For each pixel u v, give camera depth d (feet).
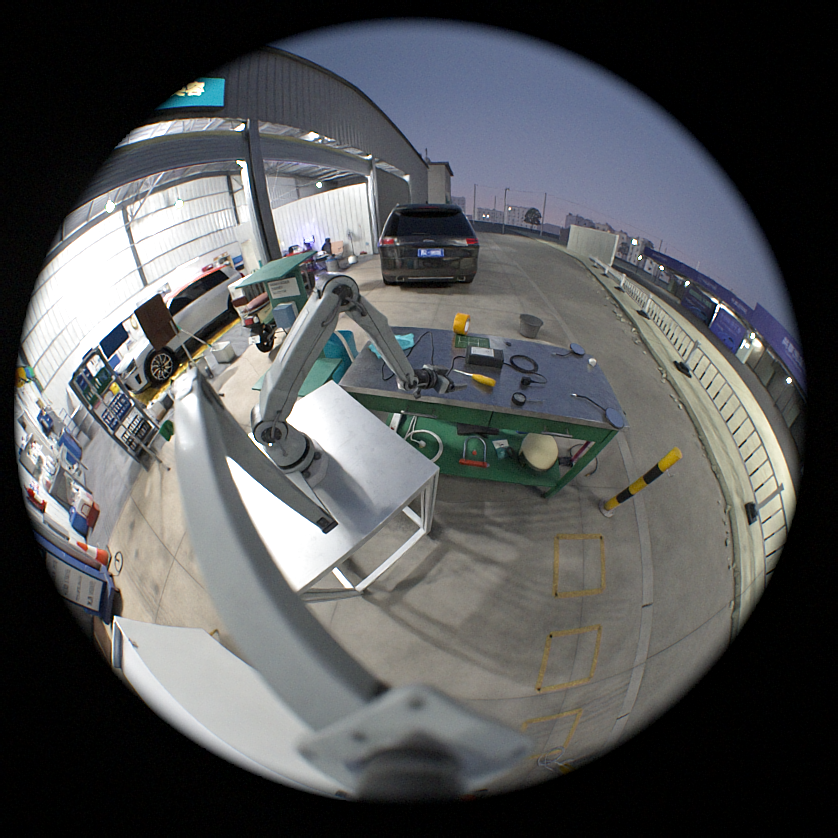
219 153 3.433
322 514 1.333
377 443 2.296
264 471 0.833
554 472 4.213
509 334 9.361
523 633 2.590
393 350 1.746
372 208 20.623
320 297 1.193
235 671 1.314
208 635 1.857
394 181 23.536
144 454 5.415
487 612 3.015
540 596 3.046
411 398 2.931
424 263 11.163
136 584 2.046
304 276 15.311
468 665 2.303
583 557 3.383
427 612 3.125
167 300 8.201
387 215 24.902
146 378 7.552
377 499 1.892
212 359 9.846
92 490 3.456
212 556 0.190
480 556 3.799
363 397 3.257
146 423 5.944
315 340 1.298
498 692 1.765
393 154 19.298
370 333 1.520
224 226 20.798
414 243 10.441
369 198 19.947
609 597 2.582
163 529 3.623
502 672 2.083
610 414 2.396
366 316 1.413
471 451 4.733
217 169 12.957
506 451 4.568
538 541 3.837
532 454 3.966
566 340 9.157
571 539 3.718
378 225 22.659
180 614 2.147
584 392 2.777
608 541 3.461
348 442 2.316
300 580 1.385
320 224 22.686
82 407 4.795
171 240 13.481
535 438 4.054
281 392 1.363
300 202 20.113
